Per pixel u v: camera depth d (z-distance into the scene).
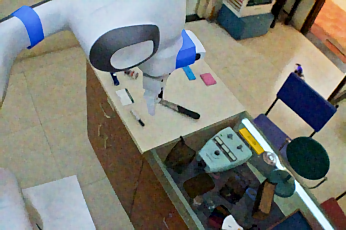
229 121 1.426
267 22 3.361
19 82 2.408
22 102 2.287
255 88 2.908
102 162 1.933
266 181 1.126
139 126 1.256
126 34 0.421
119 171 1.631
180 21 0.470
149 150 1.202
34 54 2.620
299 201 2.177
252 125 1.392
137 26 0.429
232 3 3.218
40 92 2.386
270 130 2.000
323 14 4.410
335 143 2.645
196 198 1.024
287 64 3.281
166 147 1.267
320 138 2.648
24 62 2.562
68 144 2.138
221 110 1.400
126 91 1.363
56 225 0.971
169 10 0.438
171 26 0.463
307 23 3.720
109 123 1.523
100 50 0.422
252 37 3.481
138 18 0.428
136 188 1.462
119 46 0.421
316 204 1.171
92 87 1.604
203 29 3.380
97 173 2.040
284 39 3.614
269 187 1.114
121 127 1.367
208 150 1.172
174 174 1.376
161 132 1.258
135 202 1.551
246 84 2.919
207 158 1.151
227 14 3.327
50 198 1.029
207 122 1.338
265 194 1.091
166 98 1.384
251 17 3.241
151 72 0.547
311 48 3.628
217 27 3.465
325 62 3.494
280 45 3.503
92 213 1.851
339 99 2.933
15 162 1.955
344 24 4.377
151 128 1.261
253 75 3.029
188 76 1.491
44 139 2.122
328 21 4.284
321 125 1.781
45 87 2.429
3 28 0.412
